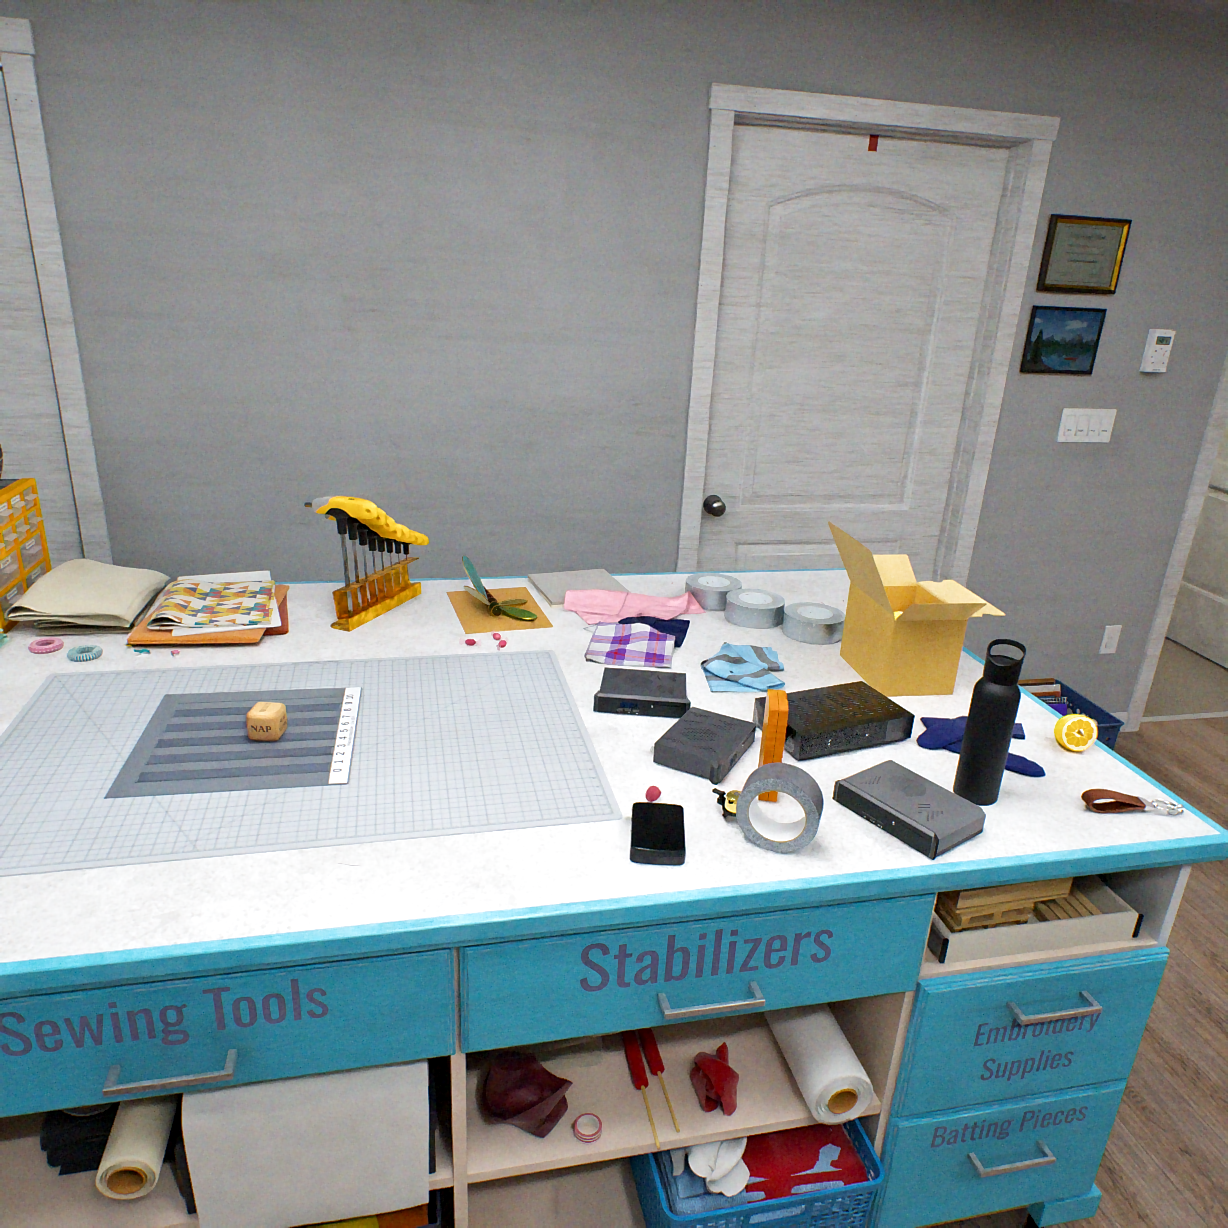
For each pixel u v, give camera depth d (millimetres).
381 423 2597
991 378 2948
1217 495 4314
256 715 1434
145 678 1645
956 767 1496
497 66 2342
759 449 2962
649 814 1281
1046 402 3041
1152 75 2724
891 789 1346
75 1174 1261
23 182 2199
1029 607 3328
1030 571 3272
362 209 2392
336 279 2438
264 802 1298
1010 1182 1544
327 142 2320
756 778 1239
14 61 2113
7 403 2384
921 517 3183
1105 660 3497
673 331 2684
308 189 2348
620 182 2506
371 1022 1129
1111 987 1418
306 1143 1190
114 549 2561
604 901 1139
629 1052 1478
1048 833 1329
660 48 2410
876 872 1222
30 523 1976
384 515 1838
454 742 1485
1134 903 1479
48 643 1760
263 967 1056
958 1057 1398
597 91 2413
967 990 1348
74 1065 1057
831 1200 1365
